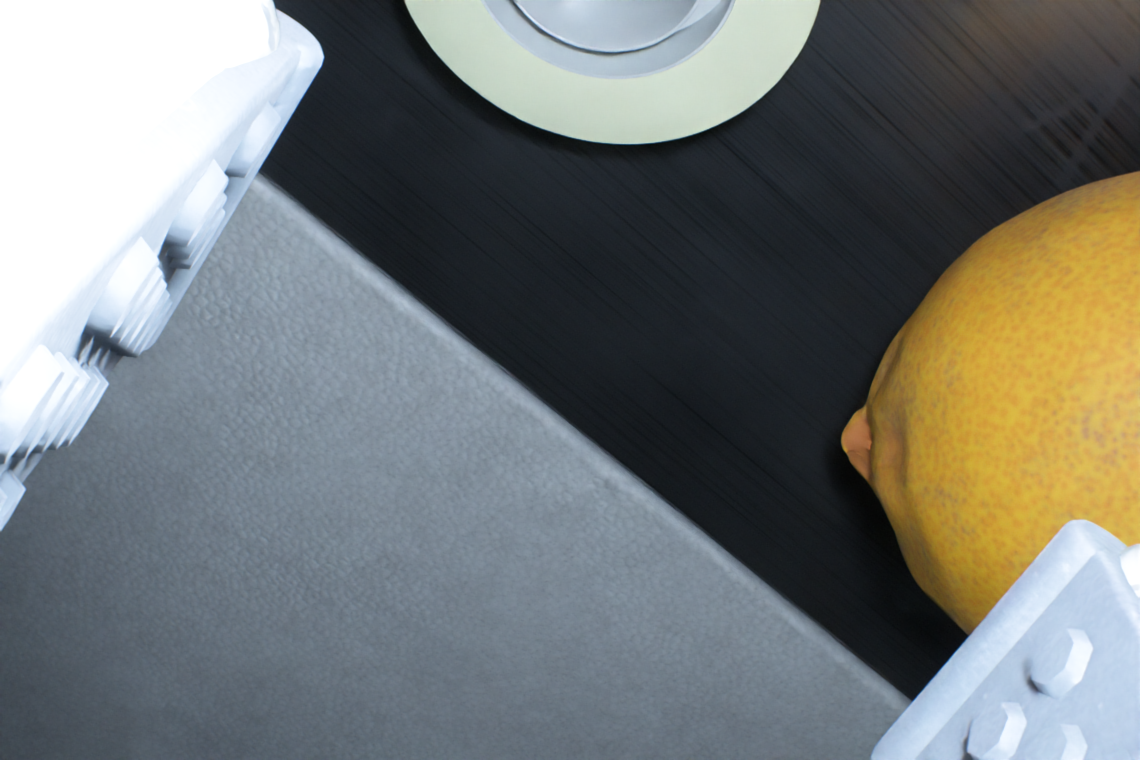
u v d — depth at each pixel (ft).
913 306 0.870
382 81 0.850
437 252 0.913
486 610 1.095
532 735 1.170
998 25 0.762
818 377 0.913
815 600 1.025
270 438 1.034
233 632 1.166
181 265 0.212
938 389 0.698
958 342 0.693
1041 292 0.673
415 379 0.977
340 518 1.068
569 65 0.750
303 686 1.189
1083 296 0.660
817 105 0.807
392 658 1.148
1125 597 0.230
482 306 0.931
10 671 1.253
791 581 1.019
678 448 0.968
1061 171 0.802
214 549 1.113
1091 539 0.244
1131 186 0.698
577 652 1.103
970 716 0.248
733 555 1.016
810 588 1.019
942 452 0.697
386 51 0.838
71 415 0.173
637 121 0.758
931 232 0.839
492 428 0.989
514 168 0.867
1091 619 0.234
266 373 0.999
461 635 1.117
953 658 0.256
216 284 0.962
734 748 1.132
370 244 0.920
